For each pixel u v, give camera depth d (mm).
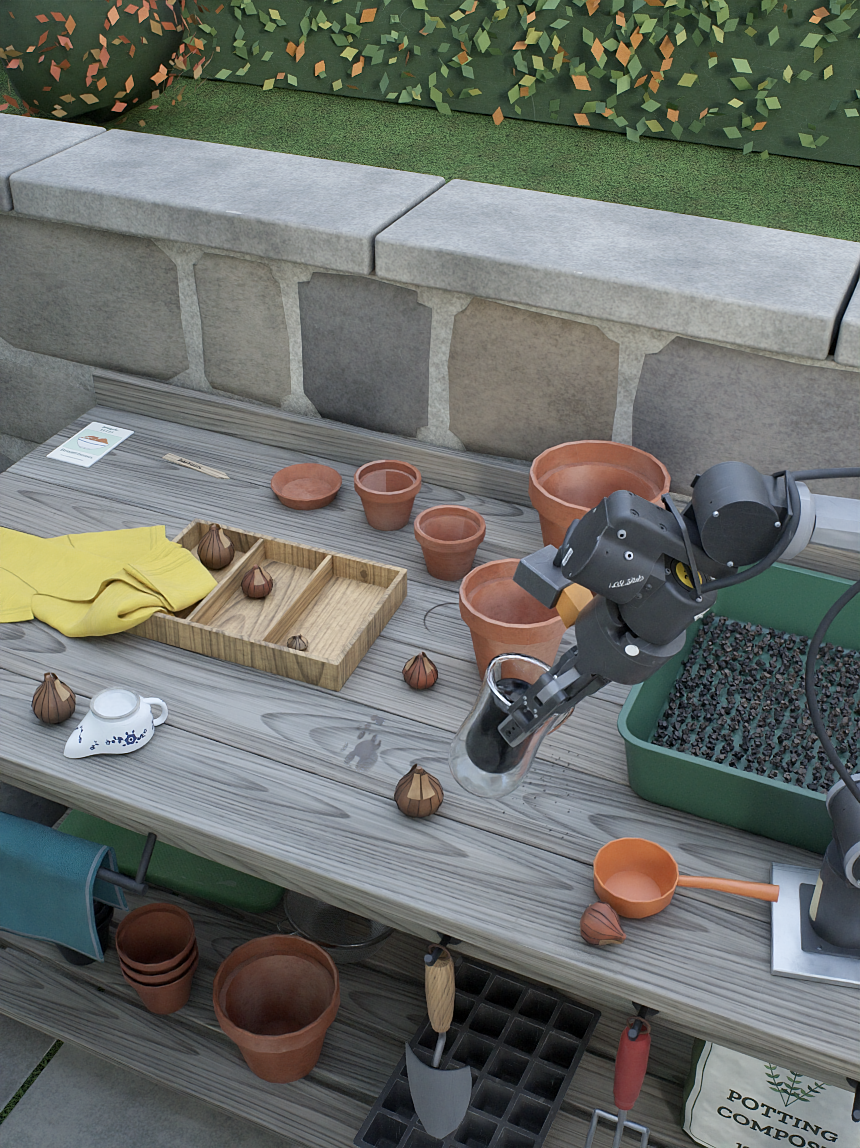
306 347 1791
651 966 1130
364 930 1939
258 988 1763
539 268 1554
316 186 1779
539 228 1650
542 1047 1720
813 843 1229
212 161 1869
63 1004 1823
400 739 1369
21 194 1826
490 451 1761
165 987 1747
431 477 1790
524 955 1155
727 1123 1591
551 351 1632
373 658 1481
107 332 1924
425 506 1750
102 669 1460
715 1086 1564
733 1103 1564
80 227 1850
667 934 1159
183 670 1460
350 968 1882
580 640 977
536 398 1680
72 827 2068
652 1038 1787
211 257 1779
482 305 1643
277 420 1850
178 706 1409
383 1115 1638
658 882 1203
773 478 905
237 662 1469
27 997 1832
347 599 1561
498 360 1673
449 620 1541
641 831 1263
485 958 1245
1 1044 2015
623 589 911
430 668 1423
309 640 1494
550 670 1013
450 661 1478
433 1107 1357
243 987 1742
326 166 1852
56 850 1388
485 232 1636
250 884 1975
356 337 1740
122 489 1780
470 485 1769
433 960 1201
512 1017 1757
